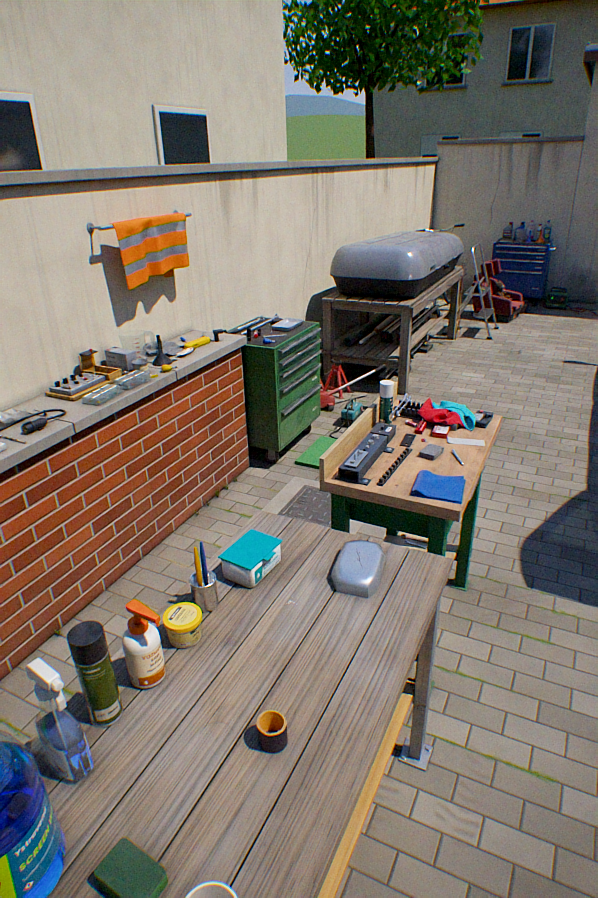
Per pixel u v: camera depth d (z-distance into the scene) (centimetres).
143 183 287.1
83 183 254.1
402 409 226.3
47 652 230.1
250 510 320.6
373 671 120.0
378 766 151.2
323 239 485.9
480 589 256.5
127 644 112.9
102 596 259.7
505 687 208.5
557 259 735.0
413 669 217.5
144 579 269.7
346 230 526.2
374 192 572.4
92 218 262.3
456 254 529.0
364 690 115.8
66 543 236.3
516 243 702.6
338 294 473.8
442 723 196.0
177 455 295.0
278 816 93.5
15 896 77.1
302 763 101.9
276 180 401.0
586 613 240.7
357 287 454.7
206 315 355.3
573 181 692.0
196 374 297.4
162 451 283.2
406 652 124.4
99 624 104.8
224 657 124.6
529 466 355.9
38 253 240.0
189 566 277.5
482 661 219.7
